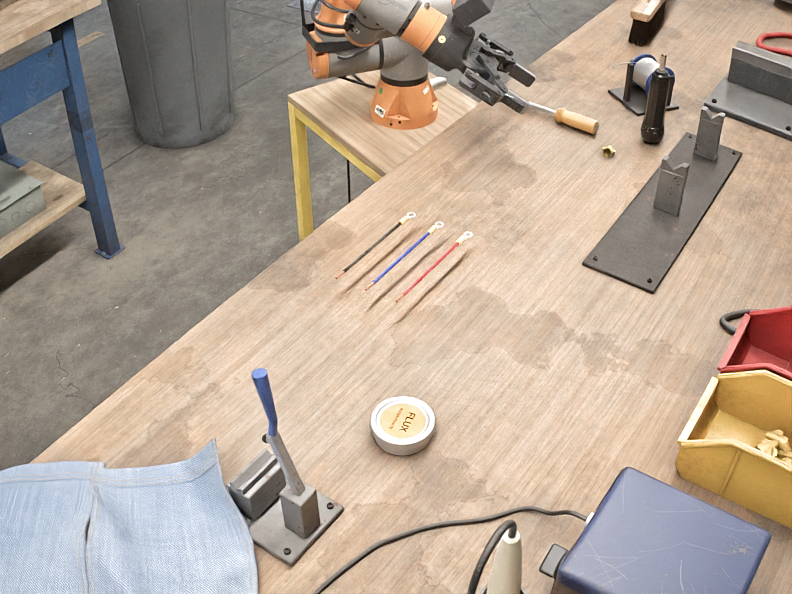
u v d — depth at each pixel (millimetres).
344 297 1053
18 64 2041
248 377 957
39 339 2324
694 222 1147
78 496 828
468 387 939
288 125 3149
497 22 3840
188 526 805
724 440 774
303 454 875
